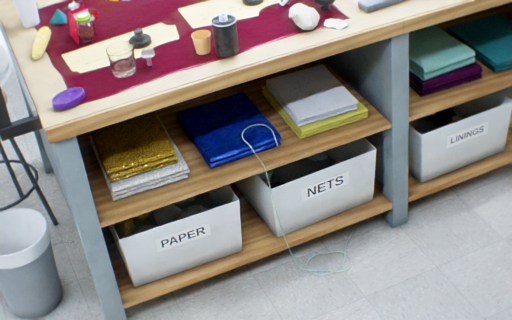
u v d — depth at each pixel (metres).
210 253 3.000
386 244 3.183
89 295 3.126
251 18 2.827
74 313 3.056
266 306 2.989
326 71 3.162
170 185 2.807
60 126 2.409
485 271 3.005
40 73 2.680
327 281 3.058
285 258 3.181
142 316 3.011
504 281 2.953
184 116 3.059
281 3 2.865
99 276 2.789
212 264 3.013
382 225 3.273
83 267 3.256
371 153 3.061
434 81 3.064
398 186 3.141
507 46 3.235
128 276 3.006
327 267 3.117
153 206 2.733
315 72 3.164
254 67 2.573
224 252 3.024
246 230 3.144
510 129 3.483
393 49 2.786
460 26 3.401
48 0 3.151
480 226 3.203
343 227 3.289
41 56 2.776
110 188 2.798
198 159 2.910
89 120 2.437
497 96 3.306
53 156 3.211
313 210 3.093
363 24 2.712
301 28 2.698
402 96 2.913
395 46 2.783
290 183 2.962
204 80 2.527
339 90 3.044
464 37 3.324
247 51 2.643
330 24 2.729
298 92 3.064
